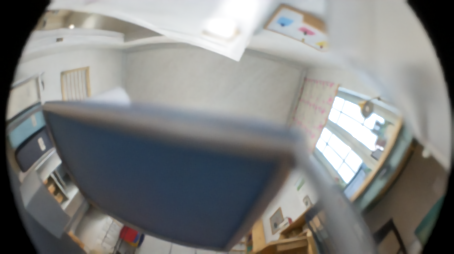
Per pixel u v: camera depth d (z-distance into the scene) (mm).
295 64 1747
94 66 1042
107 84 1491
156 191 376
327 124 1556
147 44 1510
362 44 73
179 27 559
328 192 123
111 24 1193
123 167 331
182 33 730
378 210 388
